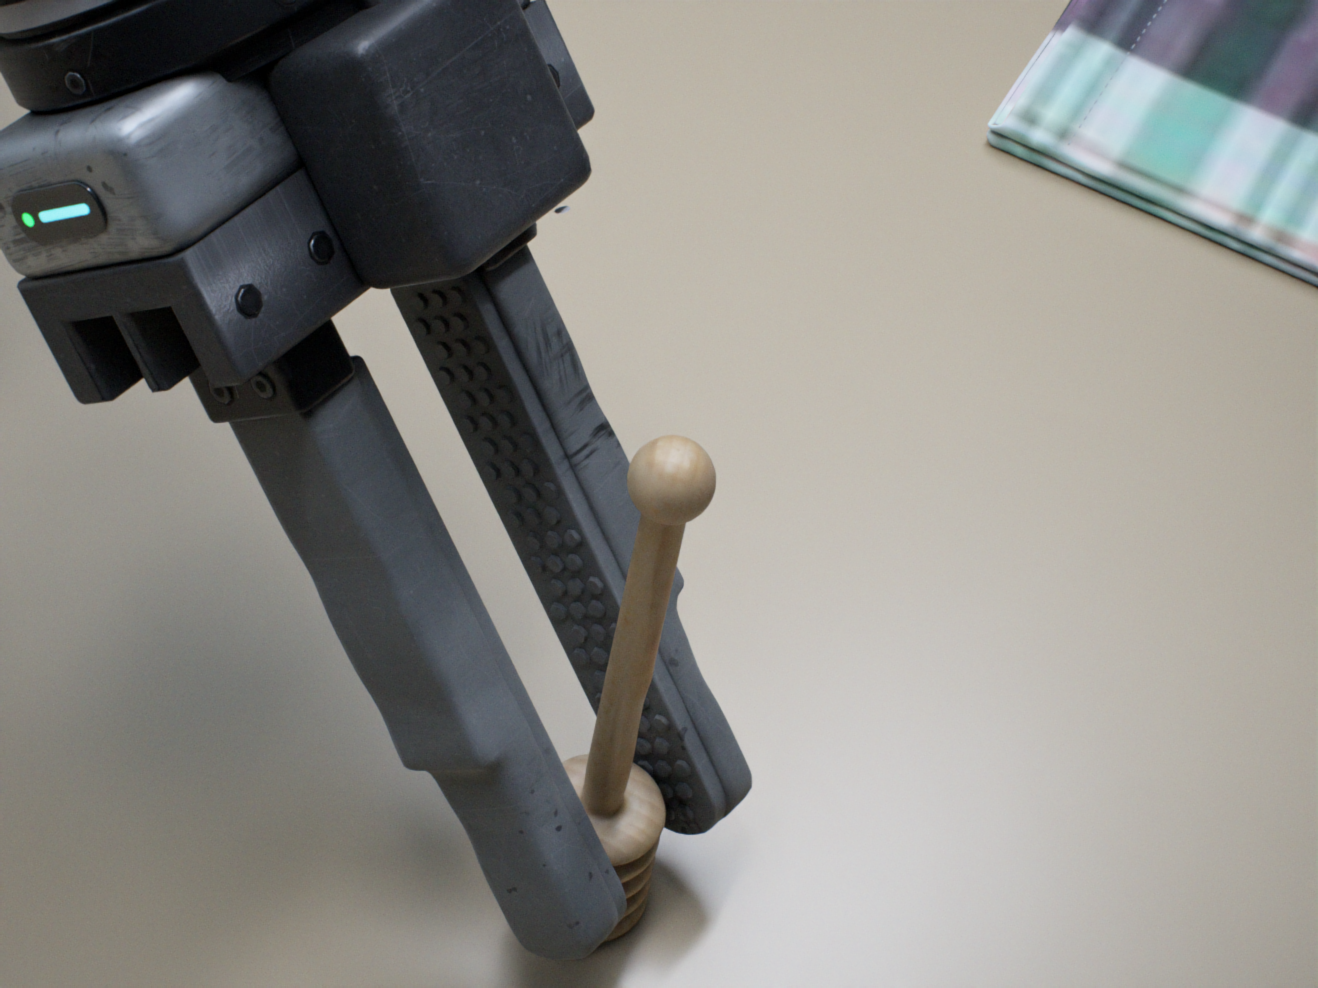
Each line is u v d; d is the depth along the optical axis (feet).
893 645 1.987
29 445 2.004
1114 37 2.298
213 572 1.963
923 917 1.874
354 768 1.891
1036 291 2.174
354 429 1.643
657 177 2.198
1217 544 2.062
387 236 1.573
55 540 1.964
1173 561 2.050
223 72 1.555
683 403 2.083
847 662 1.976
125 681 1.909
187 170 1.538
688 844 1.886
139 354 1.593
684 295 2.137
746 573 2.007
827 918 1.866
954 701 1.967
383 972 1.814
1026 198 2.225
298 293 1.582
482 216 1.566
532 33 1.597
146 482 1.998
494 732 1.695
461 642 1.682
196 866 1.841
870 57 2.289
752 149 2.223
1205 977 1.871
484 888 1.853
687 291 2.140
